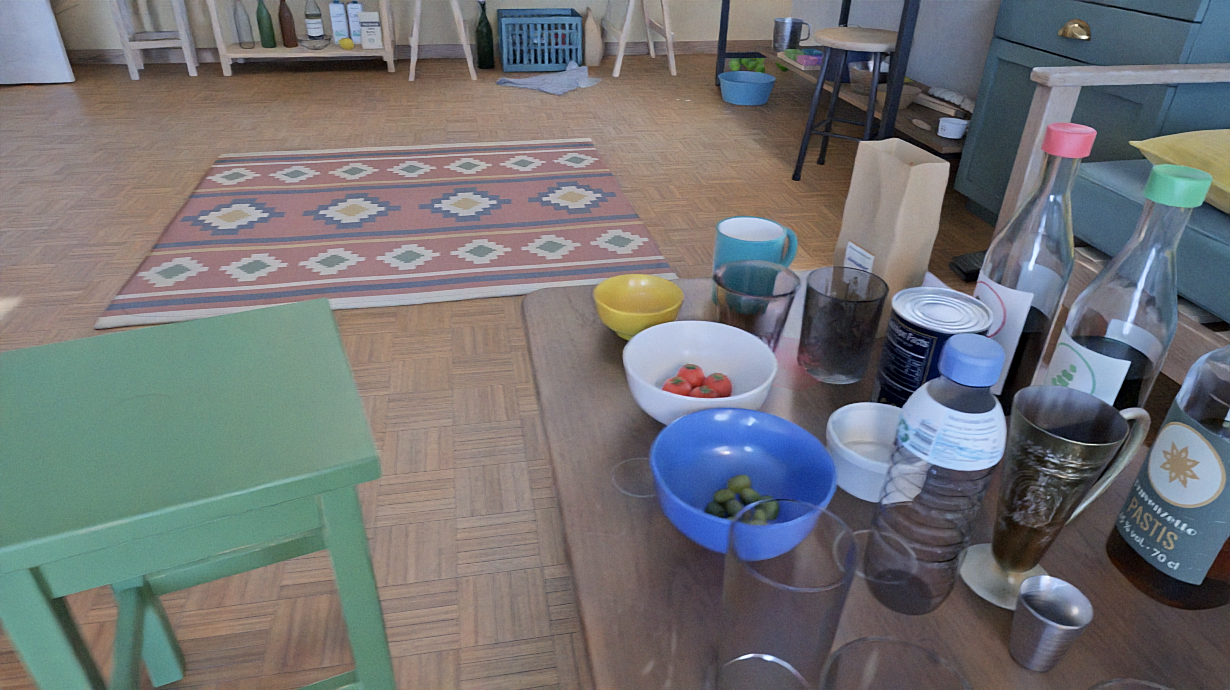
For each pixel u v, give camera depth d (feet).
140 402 2.196
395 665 3.182
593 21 13.092
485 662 3.201
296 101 11.043
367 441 2.062
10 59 11.370
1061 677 1.670
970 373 1.485
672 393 2.356
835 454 2.141
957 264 6.436
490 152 9.067
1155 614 1.820
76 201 7.570
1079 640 1.754
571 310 3.055
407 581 3.562
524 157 8.933
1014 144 6.840
